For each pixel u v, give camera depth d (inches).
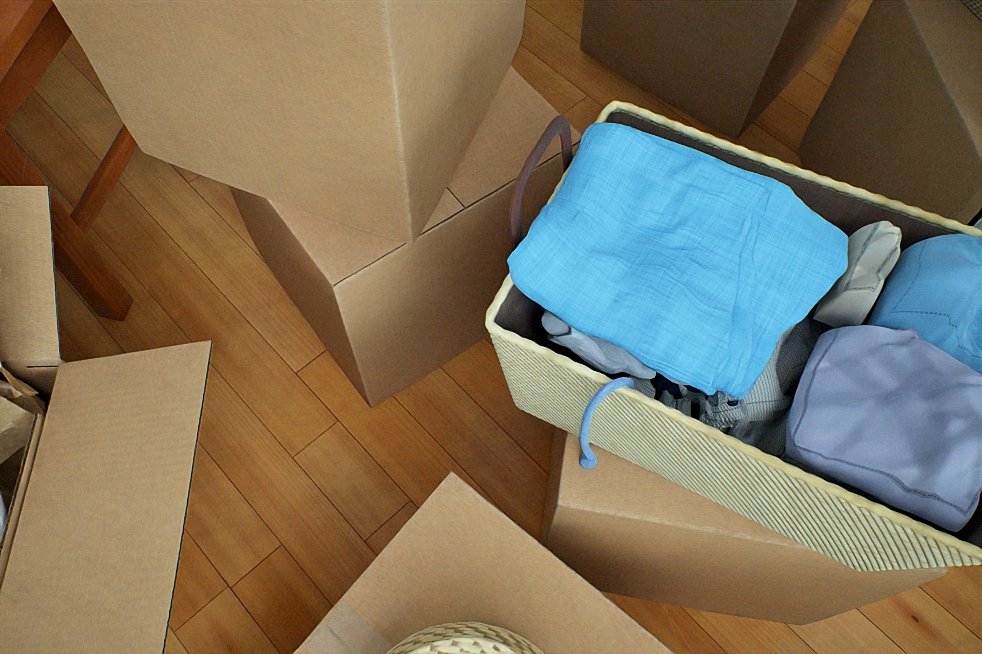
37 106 56.81
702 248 25.48
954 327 24.76
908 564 25.24
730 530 29.24
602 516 29.86
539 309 29.67
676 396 28.10
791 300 25.38
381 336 39.99
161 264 50.87
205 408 46.37
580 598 28.10
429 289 39.31
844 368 25.26
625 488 29.93
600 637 27.52
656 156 26.60
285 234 37.02
